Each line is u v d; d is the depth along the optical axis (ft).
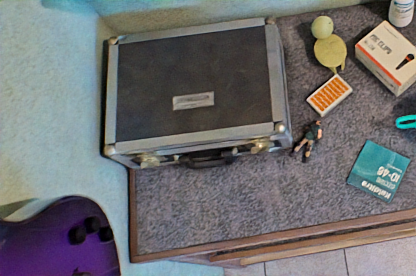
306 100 3.724
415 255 5.814
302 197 3.467
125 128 3.205
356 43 3.876
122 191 3.487
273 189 3.495
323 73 3.797
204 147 3.293
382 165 3.500
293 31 3.936
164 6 3.618
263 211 3.443
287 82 3.782
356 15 3.965
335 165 3.538
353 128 3.631
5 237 1.614
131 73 3.343
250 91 3.262
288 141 3.398
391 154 3.526
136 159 3.331
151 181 3.550
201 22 3.897
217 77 3.307
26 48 2.627
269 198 3.473
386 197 3.420
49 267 1.817
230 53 3.367
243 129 3.167
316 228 3.386
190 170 3.567
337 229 3.423
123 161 3.347
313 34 3.712
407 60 3.589
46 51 2.816
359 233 4.380
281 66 3.611
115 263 2.316
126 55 3.393
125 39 3.435
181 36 3.429
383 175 3.474
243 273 5.818
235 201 3.475
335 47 3.706
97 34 3.511
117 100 3.277
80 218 2.082
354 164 3.515
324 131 3.632
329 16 3.972
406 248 5.845
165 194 3.513
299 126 3.653
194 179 3.543
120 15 3.634
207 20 3.884
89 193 3.027
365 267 5.788
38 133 2.606
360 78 3.770
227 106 3.231
